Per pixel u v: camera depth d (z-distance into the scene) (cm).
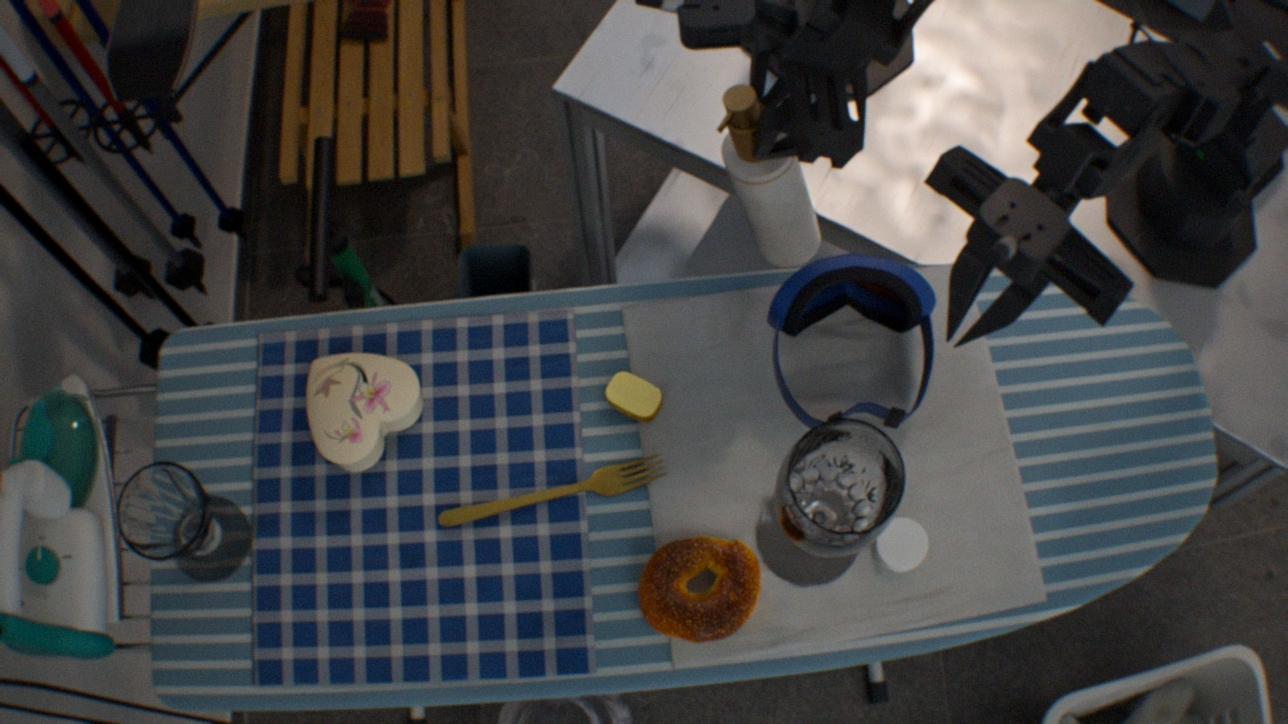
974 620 92.9
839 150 68.7
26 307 117.5
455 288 199.5
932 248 116.7
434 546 96.6
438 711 172.1
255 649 93.2
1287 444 107.0
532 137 210.8
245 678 92.6
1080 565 94.2
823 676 172.6
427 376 102.5
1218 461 182.9
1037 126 63.3
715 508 97.4
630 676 92.2
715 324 103.8
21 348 115.5
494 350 103.2
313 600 94.9
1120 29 127.7
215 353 104.2
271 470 99.3
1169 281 114.6
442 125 184.6
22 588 90.5
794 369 102.0
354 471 98.2
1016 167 120.3
